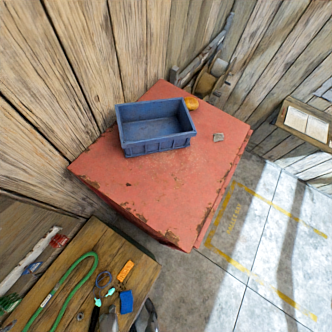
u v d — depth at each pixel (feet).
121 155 2.253
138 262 3.397
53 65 1.373
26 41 1.140
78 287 3.065
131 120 2.440
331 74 4.624
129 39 1.951
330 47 4.243
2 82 1.146
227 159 2.416
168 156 2.327
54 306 2.962
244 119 7.266
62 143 1.909
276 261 6.423
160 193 2.081
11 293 2.461
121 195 2.016
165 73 3.263
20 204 1.712
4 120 1.280
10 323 2.615
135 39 2.037
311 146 6.518
